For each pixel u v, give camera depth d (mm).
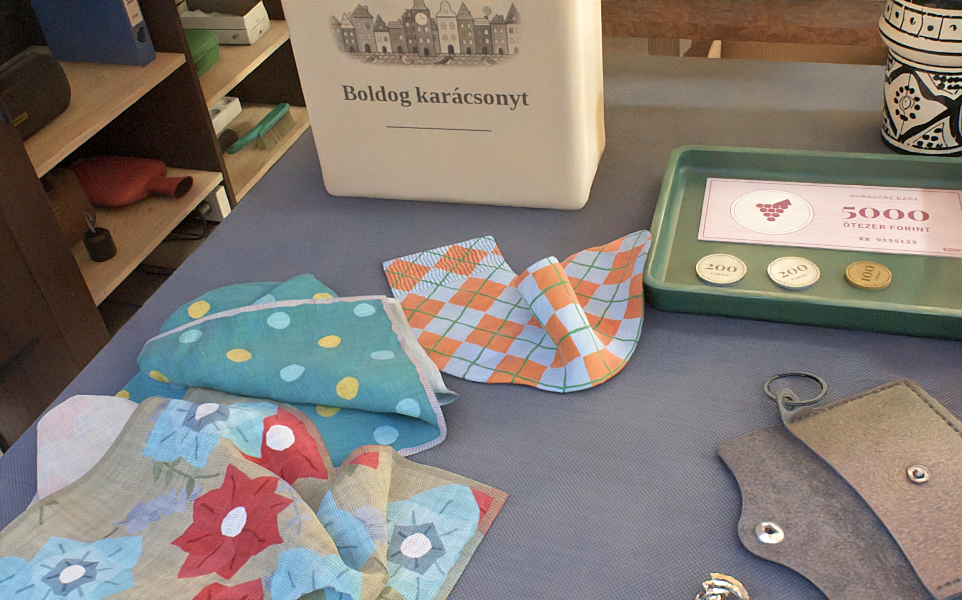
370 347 519
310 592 401
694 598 394
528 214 632
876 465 432
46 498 461
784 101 713
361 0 578
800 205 597
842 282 536
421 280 584
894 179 603
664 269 562
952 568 388
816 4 937
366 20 585
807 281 537
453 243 616
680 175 637
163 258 2266
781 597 390
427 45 584
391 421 490
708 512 427
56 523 448
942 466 428
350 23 589
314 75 619
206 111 2146
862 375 483
